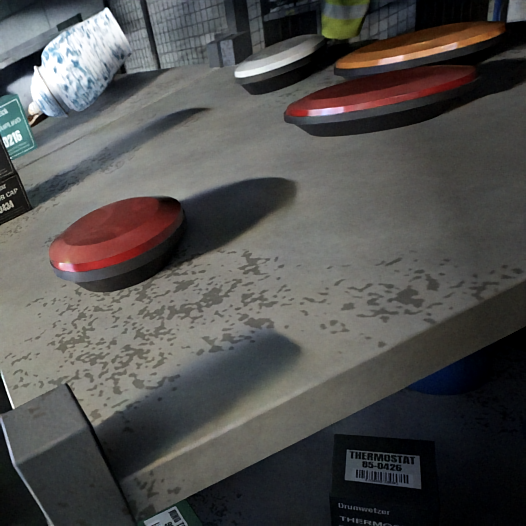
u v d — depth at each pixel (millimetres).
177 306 305
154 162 563
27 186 718
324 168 376
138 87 1027
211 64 872
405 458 464
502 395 576
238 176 431
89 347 308
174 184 480
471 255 238
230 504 604
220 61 848
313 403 219
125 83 1147
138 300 330
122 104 943
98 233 346
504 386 584
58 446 191
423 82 354
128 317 318
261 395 220
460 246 246
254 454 226
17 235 550
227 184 427
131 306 327
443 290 227
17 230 565
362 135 396
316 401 219
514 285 214
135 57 3283
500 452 527
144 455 219
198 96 740
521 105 333
